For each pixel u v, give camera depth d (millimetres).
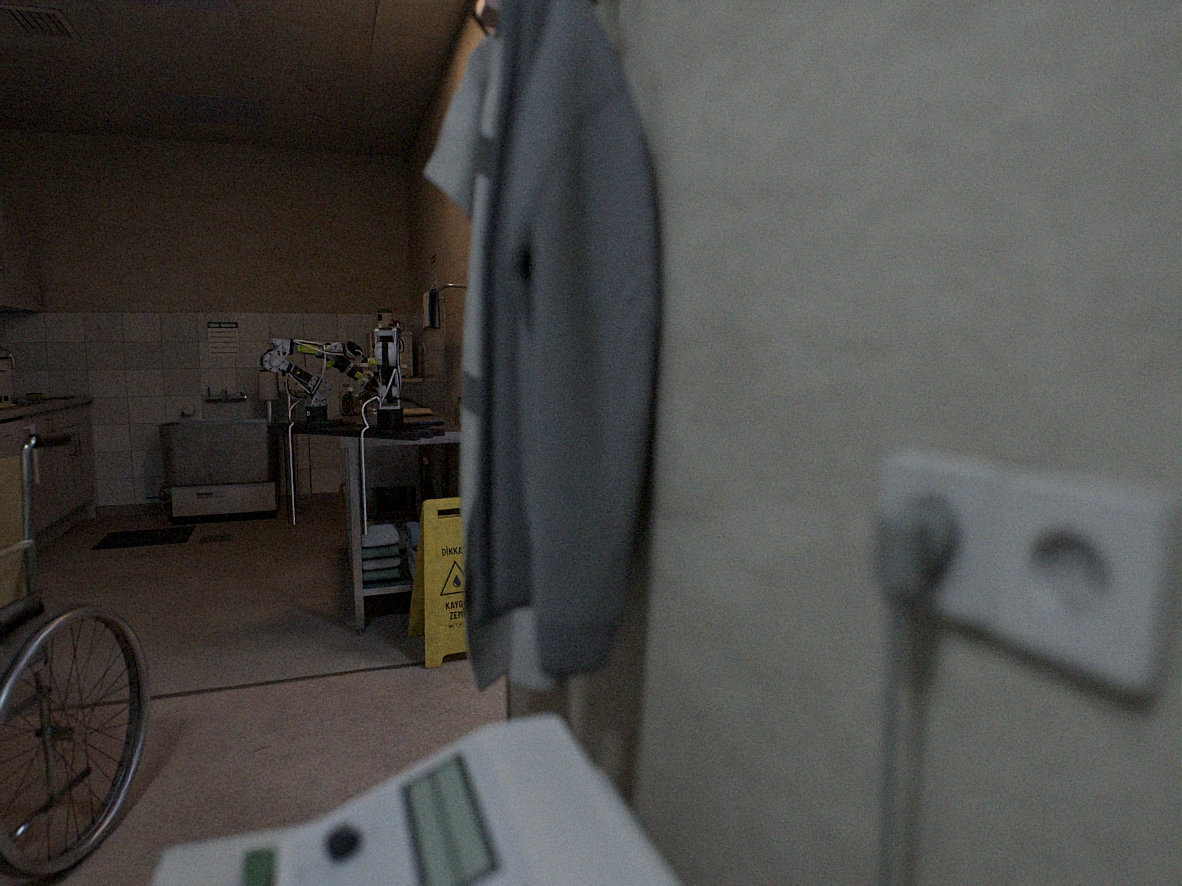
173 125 4929
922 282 416
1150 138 293
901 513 393
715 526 657
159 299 5321
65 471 4726
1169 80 285
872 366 458
